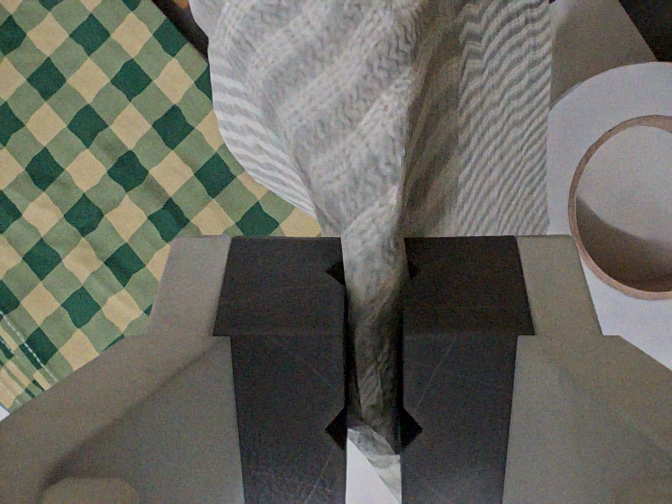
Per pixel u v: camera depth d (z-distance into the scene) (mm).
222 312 84
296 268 90
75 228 478
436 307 85
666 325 429
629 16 463
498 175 139
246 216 469
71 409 73
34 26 471
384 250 87
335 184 89
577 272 88
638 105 422
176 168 472
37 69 473
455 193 117
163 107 470
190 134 470
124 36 468
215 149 469
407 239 94
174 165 472
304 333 82
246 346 83
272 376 84
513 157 145
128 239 475
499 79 132
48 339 480
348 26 88
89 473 71
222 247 93
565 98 424
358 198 87
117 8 466
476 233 132
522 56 141
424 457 88
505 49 134
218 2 93
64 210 477
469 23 119
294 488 90
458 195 119
